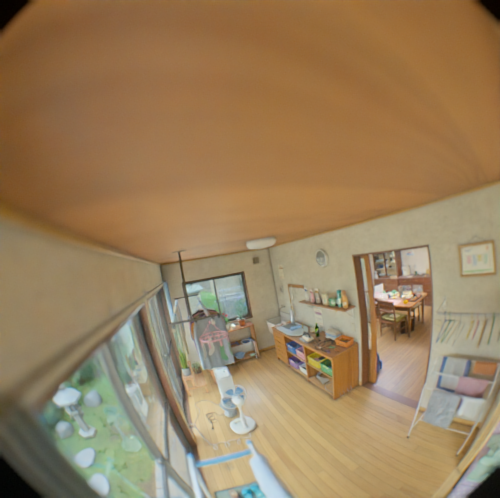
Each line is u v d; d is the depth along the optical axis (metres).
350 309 2.355
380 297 4.007
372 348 2.261
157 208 0.551
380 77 0.164
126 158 0.267
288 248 3.842
